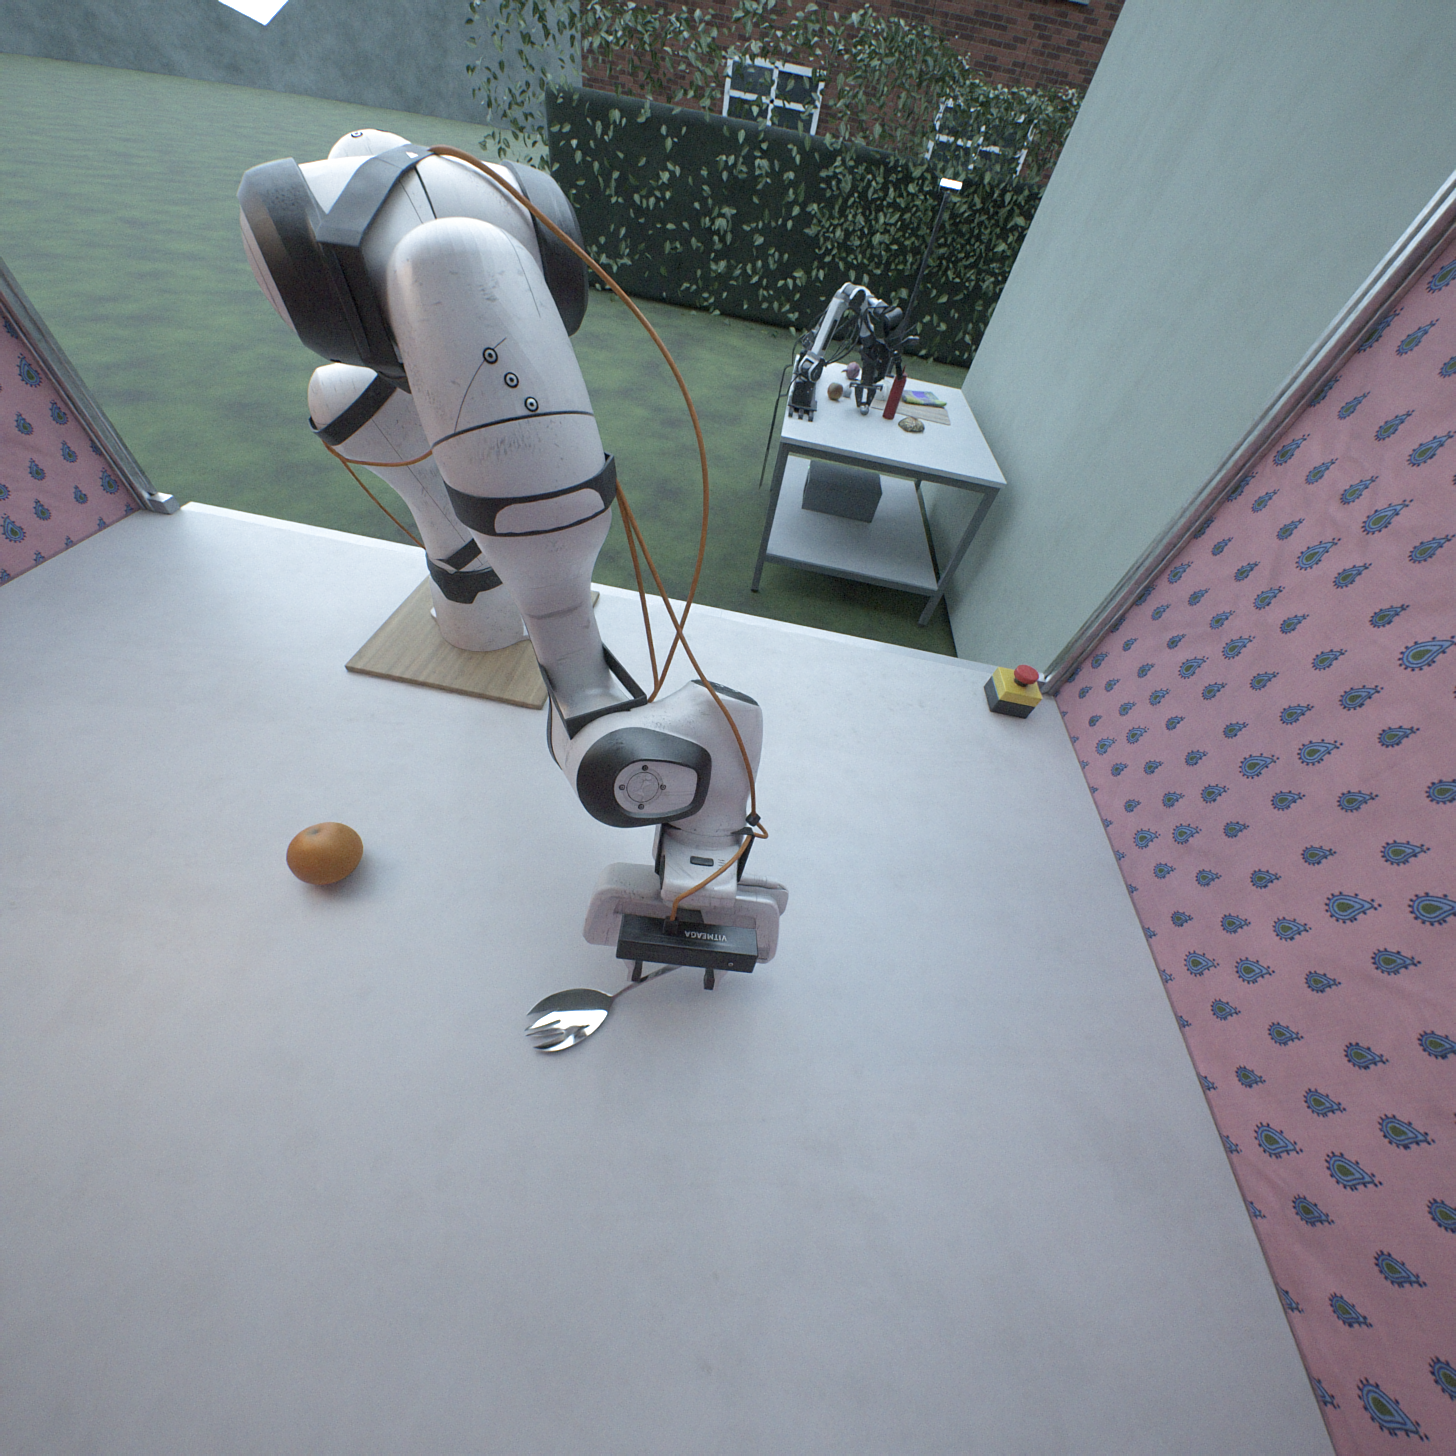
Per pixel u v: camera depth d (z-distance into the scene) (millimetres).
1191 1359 450
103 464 928
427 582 957
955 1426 409
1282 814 570
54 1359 369
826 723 883
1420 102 936
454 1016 541
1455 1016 412
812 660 982
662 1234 458
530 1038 538
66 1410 356
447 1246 435
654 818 429
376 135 375
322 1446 363
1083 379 1884
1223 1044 582
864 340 2213
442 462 329
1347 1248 446
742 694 472
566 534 353
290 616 872
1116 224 1872
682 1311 430
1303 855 542
